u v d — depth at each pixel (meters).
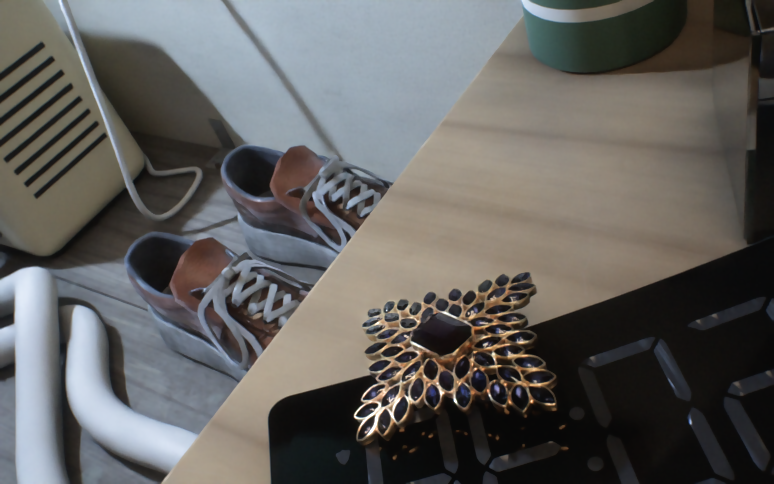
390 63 0.609
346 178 0.611
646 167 0.304
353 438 0.219
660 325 0.217
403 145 0.673
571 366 0.218
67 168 0.748
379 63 0.616
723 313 0.213
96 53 0.837
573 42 0.345
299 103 0.709
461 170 0.334
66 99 0.734
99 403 0.586
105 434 0.566
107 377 0.622
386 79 0.625
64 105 0.733
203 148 0.846
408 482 0.206
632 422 0.201
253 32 0.672
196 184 0.793
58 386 0.622
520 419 0.211
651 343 0.214
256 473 0.258
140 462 0.550
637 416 0.201
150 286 0.637
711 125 0.310
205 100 0.790
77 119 0.746
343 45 0.623
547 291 0.276
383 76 0.624
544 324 0.230
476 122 0.354
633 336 0.218
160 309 0.592
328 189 0.602
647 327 0.218
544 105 0.349
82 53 0.643
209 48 0.723
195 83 0.777
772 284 0.213
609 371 0.213
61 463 0.573
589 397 0.209
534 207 0.306
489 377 0.223
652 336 0.216
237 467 0.262
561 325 0.228
